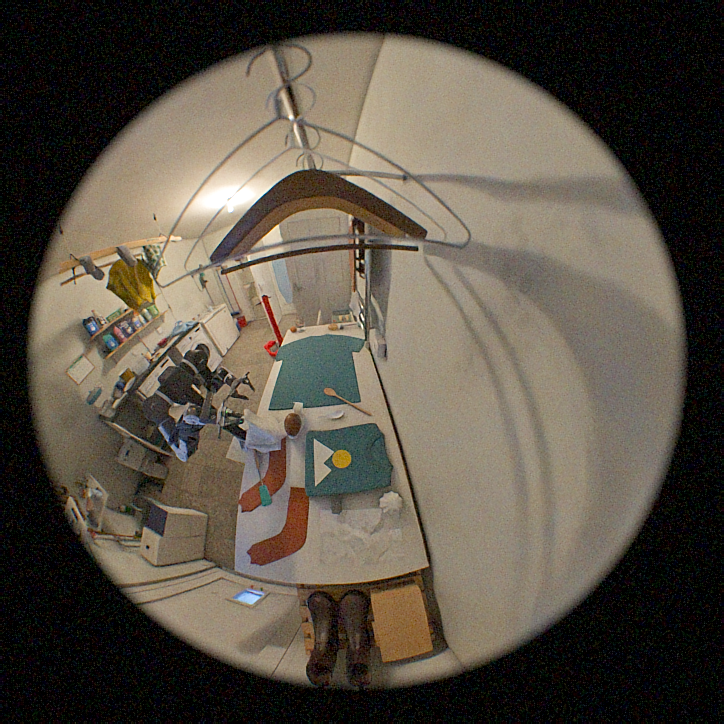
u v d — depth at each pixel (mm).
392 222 199
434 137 99
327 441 584
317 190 151
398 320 521
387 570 237
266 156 505
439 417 318
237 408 1586
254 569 196
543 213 50
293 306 3497
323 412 730
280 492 440
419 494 411
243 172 600
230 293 2884
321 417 665
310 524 362
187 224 1014
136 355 902
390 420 689
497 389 162
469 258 172
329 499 437
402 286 439
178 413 1223
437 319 294
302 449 586
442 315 275
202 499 742
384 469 497
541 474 79
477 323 189
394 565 248
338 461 524
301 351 1099
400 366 558
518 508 91
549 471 71
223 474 984
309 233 1473
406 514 384
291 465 529
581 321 52
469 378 220
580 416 53
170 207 493
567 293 60
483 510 147
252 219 161
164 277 1241
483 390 189
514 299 121
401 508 403
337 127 351
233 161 418
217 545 482
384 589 199
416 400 442
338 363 991
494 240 120
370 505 420
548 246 62
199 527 501
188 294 1831
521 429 120
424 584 236
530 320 106
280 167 710
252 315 3452
